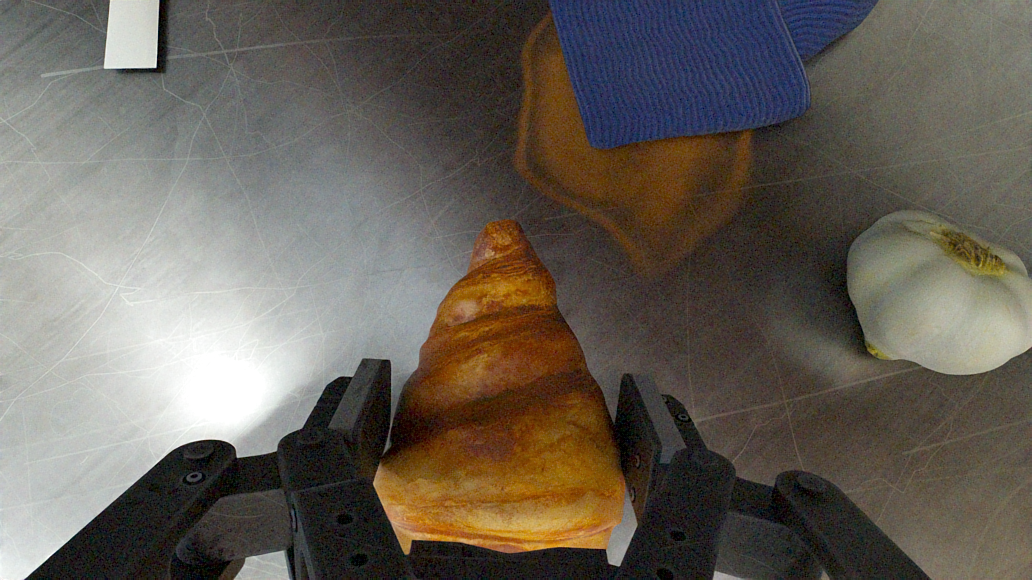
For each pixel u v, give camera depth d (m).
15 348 0.188
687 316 0.191
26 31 0.202
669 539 0.095
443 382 0.156
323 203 0.195
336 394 0.150
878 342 0.174
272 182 0.196
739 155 0.198
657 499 0.104
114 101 0.199
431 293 0.191
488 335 0.159
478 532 0.146
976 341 0.152
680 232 0.194
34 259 0.191
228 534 0.115
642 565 0.089
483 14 0.204
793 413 0.187
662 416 0.142
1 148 0.196
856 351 0.189
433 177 0.196
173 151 0.197
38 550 0.179
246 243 0.193
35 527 0.180
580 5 0.201
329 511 0.096
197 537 0.114
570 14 0.201
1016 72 0.203
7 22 0.202
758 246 0.194
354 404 0.138
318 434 0.122
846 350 0.189
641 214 0.195
